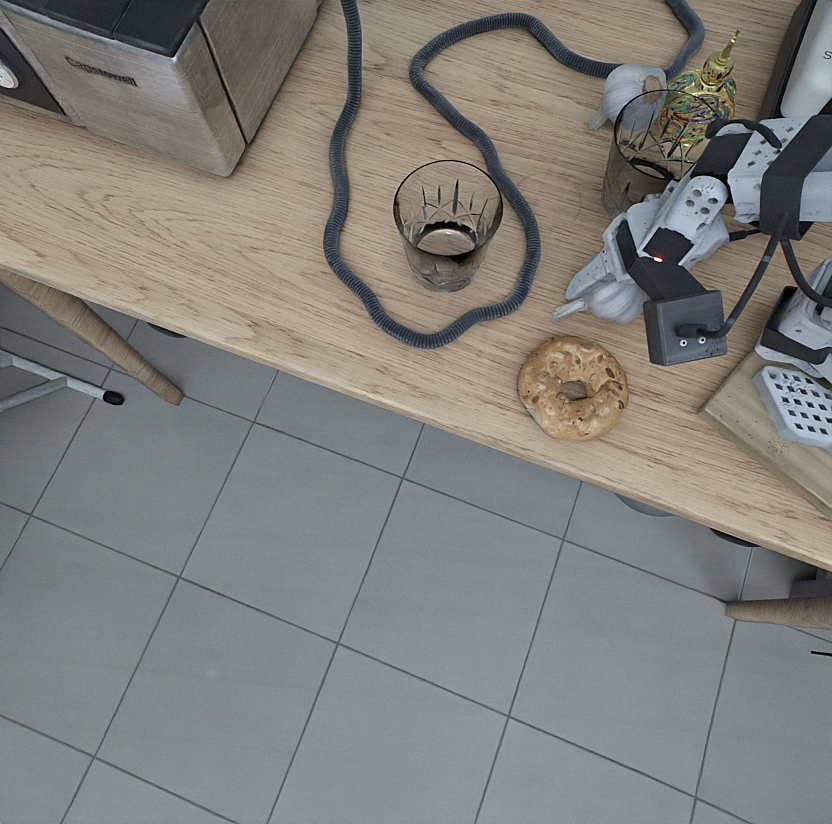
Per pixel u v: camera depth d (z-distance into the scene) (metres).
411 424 1.357
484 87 0.645
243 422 1.370
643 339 0.564
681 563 1.260
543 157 0.620
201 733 1.202
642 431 0.541
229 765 1.185
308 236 0.604
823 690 1.190
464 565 1.271
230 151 0.595
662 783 1.155
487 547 1.280
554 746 1.177
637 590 1.248
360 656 1.230
